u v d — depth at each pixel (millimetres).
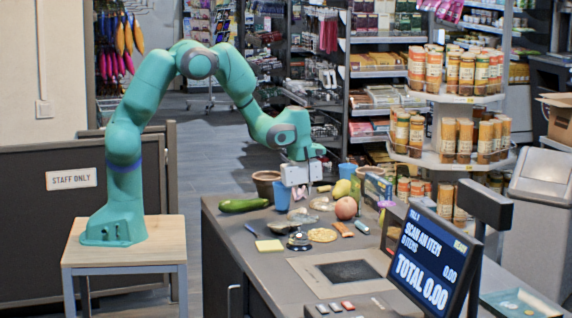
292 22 7353
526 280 4045
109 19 4642
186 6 10133
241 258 2361
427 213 1835
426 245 1808
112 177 2347
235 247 2426
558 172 3922
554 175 3924
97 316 3887
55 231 3686
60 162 3616
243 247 2417
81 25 3606
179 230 2523
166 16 10162
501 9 7563
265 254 2364
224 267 2581
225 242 2558
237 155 7111
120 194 2358
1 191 3536
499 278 2203
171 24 10211
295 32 7386
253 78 2432
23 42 3535
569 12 7031
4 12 3472
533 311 1981
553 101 4589
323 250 2405
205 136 7826
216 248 2682
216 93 10244
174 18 10220
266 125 2534
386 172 4528
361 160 5764
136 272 2272
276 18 7426
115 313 3929
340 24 5580
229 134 7930
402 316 1904
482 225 1806
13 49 3528
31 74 3584
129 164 2314
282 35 7039
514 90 7376
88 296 2670
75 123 3712
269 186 2823
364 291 2112
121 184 2348
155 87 2302
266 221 2658
